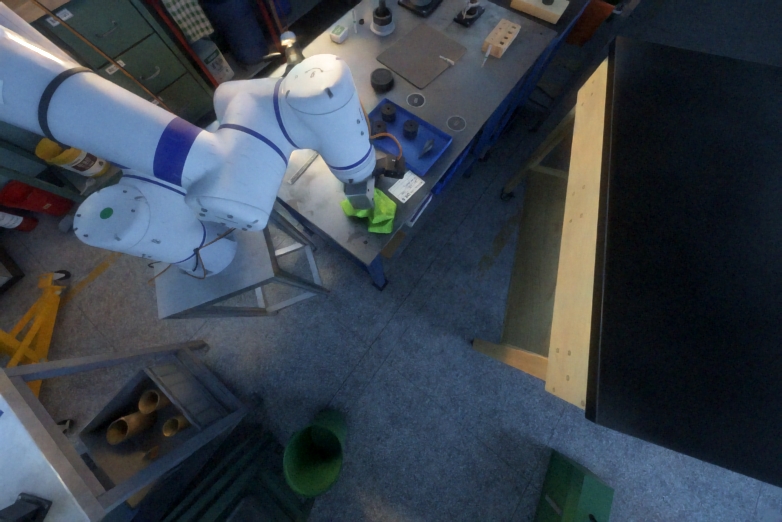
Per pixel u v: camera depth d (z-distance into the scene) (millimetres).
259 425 1198
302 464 1046
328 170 667
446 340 1327
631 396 443
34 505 513
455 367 1286
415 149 682
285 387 1262
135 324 1362
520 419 1213
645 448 1173
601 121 704
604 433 1193
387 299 1395
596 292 516
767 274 508
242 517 947
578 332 554
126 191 496
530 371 711
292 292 1411
